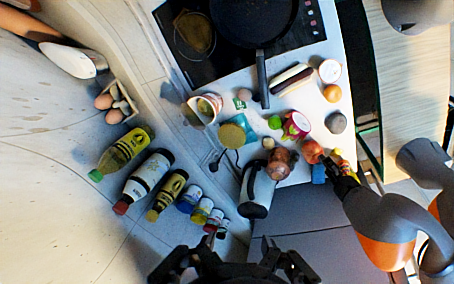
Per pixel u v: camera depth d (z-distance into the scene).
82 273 0.226
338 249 0.542
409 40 0.471
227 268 0.108
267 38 0.409
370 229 0.308
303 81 0.453
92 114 0.290
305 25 0.390
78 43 0.251
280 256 0.161
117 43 0.277
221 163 0.644
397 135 0.729
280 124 0.537
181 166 0.492
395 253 0.269
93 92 0.294
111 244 0.282
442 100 0.599
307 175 0.751
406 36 0.464
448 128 1.246
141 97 0.345
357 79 1.250
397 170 0.872
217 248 0.658
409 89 0.588
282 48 0.430
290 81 0.458
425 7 0.279
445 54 0.474
